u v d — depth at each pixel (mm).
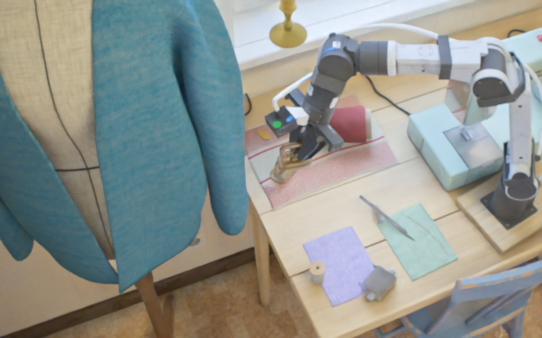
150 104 998
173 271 2133
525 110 1178
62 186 1061
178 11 950
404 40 1748
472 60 1120
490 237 1407
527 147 1251
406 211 1467
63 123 971
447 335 1608
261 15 1600
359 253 1410
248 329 2112
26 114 946
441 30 1775
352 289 1363
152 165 1094
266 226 1455
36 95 924
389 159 1548
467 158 1469
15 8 878
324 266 1349
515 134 1230
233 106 1178
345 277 1379
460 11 1747
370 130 1524
